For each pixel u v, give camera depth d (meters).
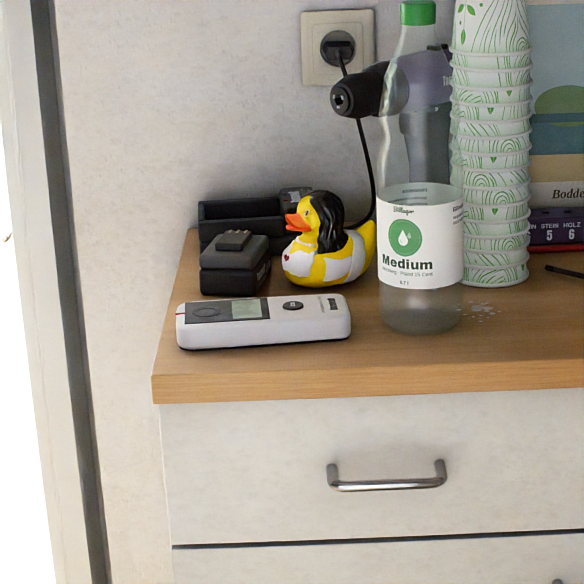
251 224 1.368
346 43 1.398
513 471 1.151
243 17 1.415
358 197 1.484
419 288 1.140
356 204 1.486
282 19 1.416
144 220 1.491
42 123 1.455
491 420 1.134
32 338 1.656
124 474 1.599
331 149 1.465
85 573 1.646
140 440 1.584
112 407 1.569
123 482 1.603
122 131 1.456
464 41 1.202
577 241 1.385
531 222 1.376
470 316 1.198
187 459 1.144
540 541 1.175
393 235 1.134
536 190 1.424
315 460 1.145
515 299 1.235
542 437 1.140
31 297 1.557
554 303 1.221
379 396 1.125
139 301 1.524
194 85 1.439
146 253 1.504
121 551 1.636
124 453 1.590
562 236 1.382
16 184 1.589
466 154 1.233
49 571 2.450
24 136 1.457
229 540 1.172
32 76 1.434
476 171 1.232
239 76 1.436
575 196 1.425
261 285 1.291
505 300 1.234
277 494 1.156
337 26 1.408
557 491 1.158
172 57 1.429
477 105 1.210
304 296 1.196
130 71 1.433
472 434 1.138
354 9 1.411
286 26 1.418
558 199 1.426
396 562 1.181
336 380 1.101
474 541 1.174
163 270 1.511
